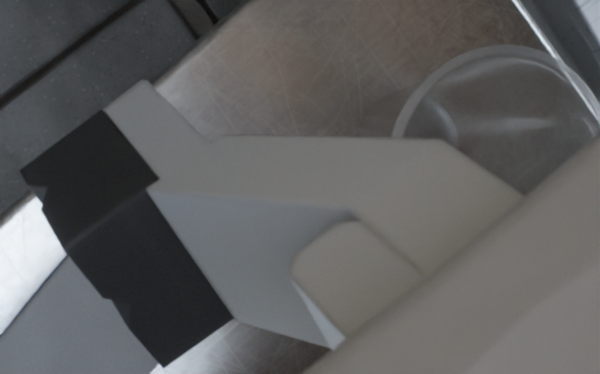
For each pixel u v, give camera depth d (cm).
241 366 43.0
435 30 42.8
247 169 6.2
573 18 55.0
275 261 6.5
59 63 92.1
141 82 7.8
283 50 41.4
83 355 38.3
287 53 41.5
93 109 93.4
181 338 7.6
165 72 40.6
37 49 91.2
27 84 91.9
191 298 7.4
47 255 40.4
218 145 6.6
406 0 42.3
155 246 7.0
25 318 37.6
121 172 6.9
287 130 42.0
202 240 6.8
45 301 37.7
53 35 91.3
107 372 38.6
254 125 41.6
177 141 6.9
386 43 42.4
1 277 40.0
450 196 5.2
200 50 40.7
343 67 42.1
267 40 41.2
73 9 91.4
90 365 38.4
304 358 43.6
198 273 7.3
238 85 41.2
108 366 38.6
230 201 6.1
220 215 6.3
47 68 92.1
